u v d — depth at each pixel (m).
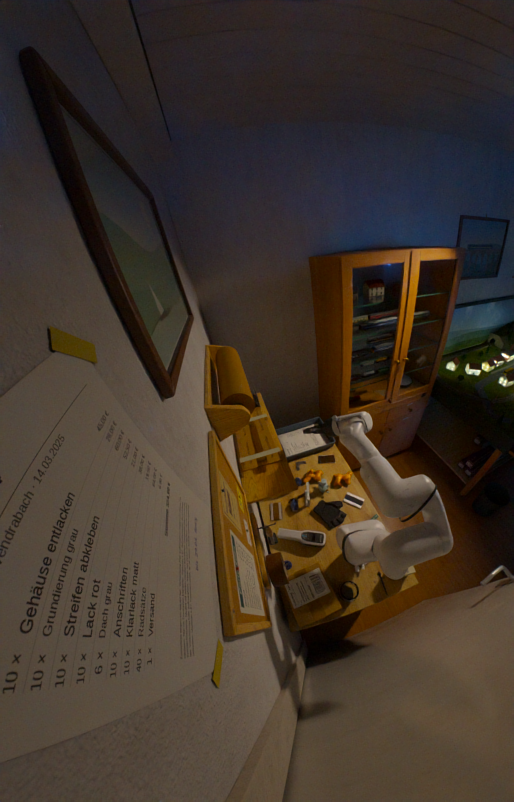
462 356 1.676
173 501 0.225
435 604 0.793
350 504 1.001
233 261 1.125
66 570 0.079
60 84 0.093
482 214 1.084
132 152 0.386
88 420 0.135
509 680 0.134
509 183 0.933
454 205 1.043
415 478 0.434
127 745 0.051
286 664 0.435
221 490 0.425
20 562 0.060
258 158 0.820
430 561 1.243
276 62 0.364
